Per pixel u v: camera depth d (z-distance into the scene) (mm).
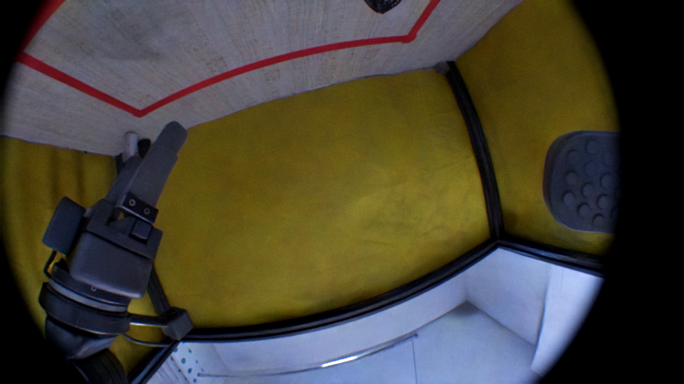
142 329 372
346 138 564
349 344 1407
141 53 222
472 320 1161
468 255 510
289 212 543
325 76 517
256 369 1360
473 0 249
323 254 538
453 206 547
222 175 553
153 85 308
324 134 567
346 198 551
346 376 1123
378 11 243
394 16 311
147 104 355
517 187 425
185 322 128
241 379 1222
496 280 1057
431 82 587
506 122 424
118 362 63
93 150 402
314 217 547
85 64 170
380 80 581
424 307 1444
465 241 537
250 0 217
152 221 97
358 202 548
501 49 345
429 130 569
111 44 173
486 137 524
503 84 391
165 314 124
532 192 369
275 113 567
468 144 570
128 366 248
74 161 334
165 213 532
